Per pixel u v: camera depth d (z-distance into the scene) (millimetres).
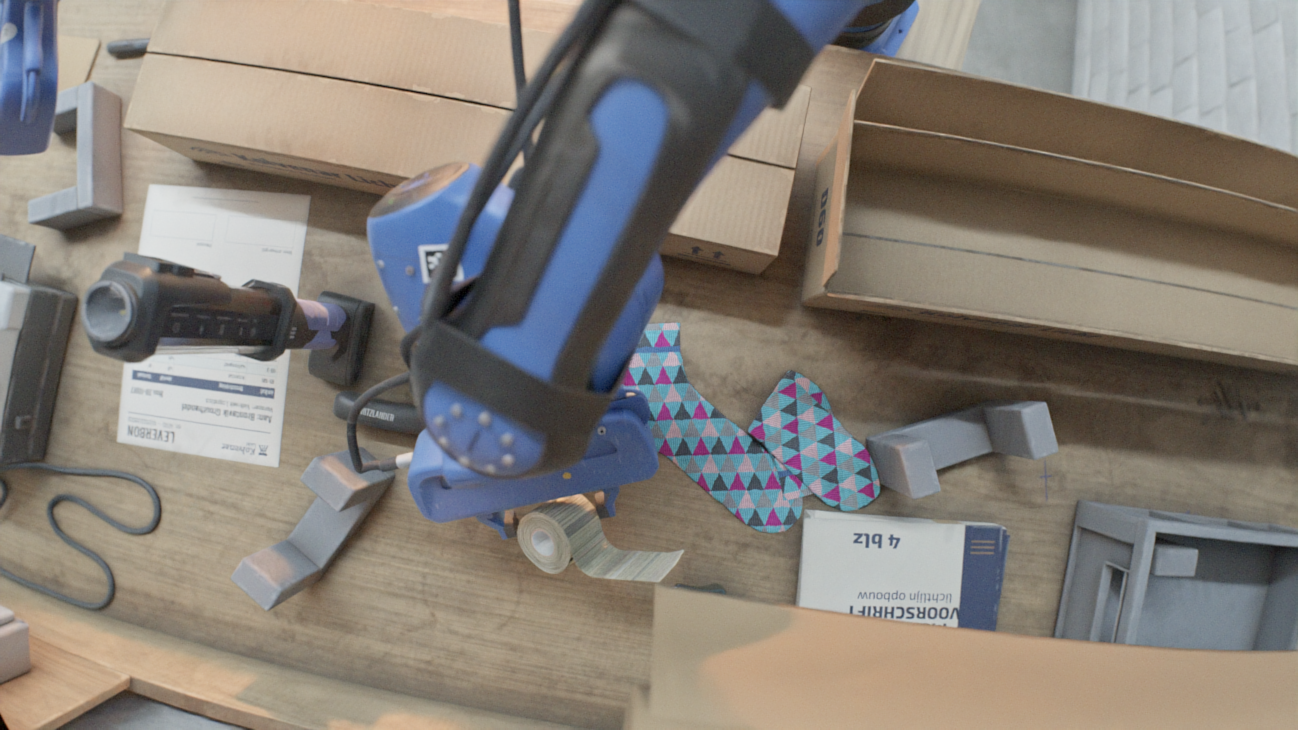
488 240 372
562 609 667
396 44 576
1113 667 349
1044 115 532
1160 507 675
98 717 561
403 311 393
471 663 665
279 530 668
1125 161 570
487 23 577
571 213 239
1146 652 381
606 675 665
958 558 641
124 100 684
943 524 643
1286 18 880
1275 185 553
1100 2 1479
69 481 668
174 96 573
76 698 494
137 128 572
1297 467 677
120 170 677
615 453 506
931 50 833
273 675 637
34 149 326
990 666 334
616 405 496
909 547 642
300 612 665
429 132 573
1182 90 1168
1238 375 680
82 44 682
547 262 251
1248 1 980
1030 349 680
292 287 677
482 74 575
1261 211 599
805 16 216
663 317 679
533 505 671
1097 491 675
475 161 573
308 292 677
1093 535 640
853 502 670
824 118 687
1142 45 1309
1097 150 563
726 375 677
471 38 577
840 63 689
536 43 577
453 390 292
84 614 647
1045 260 675
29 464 635
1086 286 675
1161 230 677
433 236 362
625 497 672
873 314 680
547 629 666
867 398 677
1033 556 672
